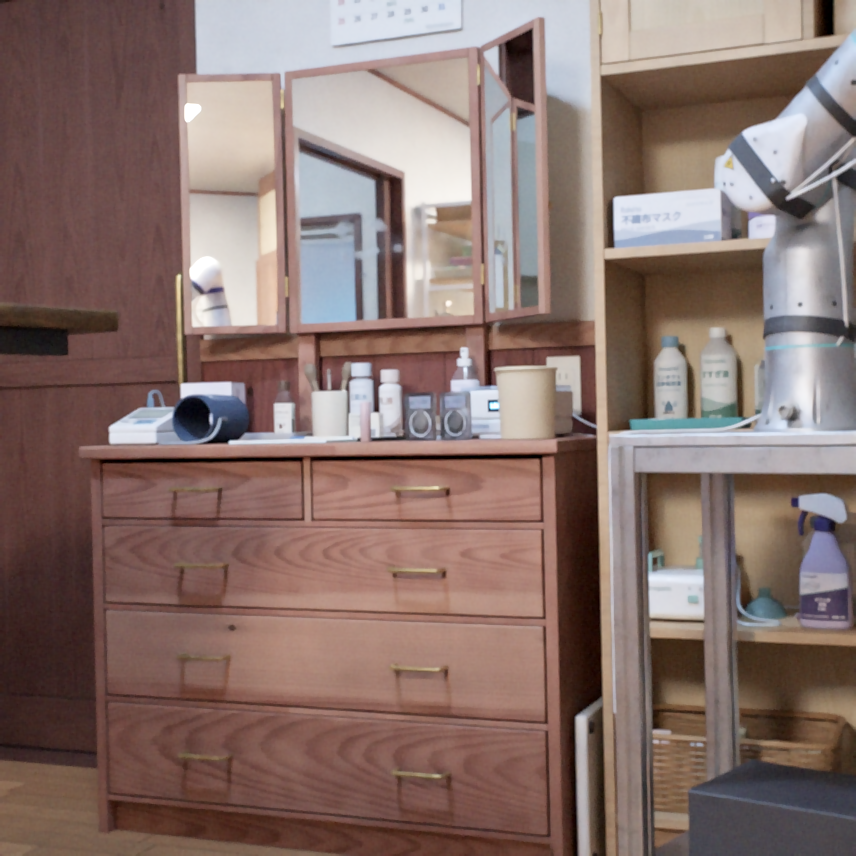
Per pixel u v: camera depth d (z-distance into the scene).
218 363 3.070
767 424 1.956
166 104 3.242
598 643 2.577
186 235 2.930
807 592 2.316
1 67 3.421
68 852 2.580
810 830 1.877
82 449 2.674
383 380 2.795
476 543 2.390
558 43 2.767
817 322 1.910
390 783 2.460
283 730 2.541
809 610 2.314
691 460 1.916
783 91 2.542
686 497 2.658
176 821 2.663
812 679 2.574
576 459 2.459
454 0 2.839
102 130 3.311
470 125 2.767
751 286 2.604
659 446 2.038
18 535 3.427
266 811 2.560
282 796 2.544
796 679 2.585
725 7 2.314
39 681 3.410
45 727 3.395
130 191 3.284
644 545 1.993
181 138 2.928
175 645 2.627
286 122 2.925
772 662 2.602
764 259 1.974
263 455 2.523
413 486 2.433
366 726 2.476
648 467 1.959
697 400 2.647
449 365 2.860
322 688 2.509
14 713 3.430
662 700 2.683
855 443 1.769
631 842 1.995
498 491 2.373
